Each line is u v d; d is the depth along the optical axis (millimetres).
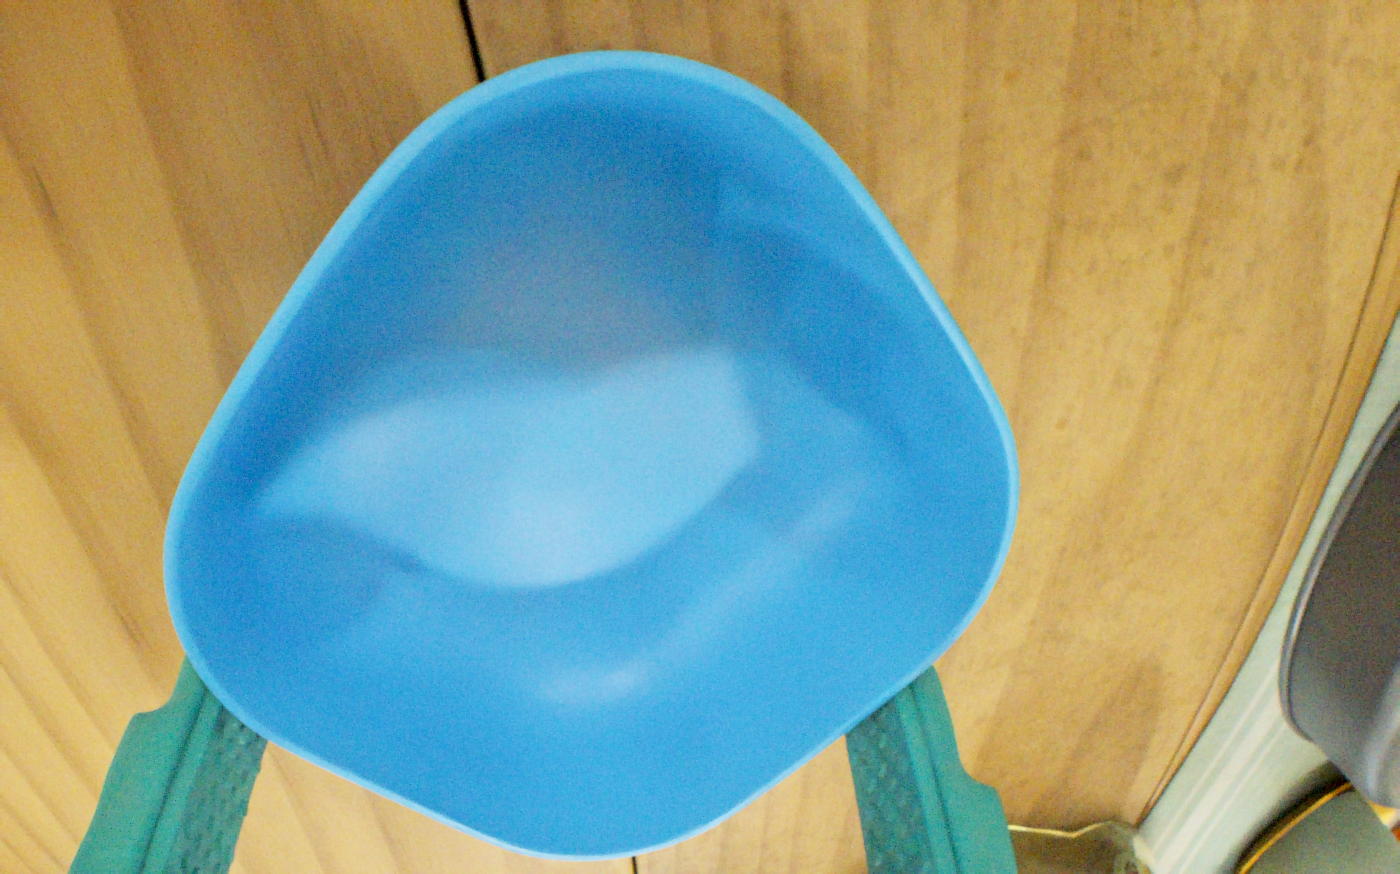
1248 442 113
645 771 140
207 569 93
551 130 68
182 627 88
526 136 69
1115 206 81
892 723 108
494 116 57
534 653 143
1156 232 83
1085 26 59
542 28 67
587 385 105
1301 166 66
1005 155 77
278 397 91
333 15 64
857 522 114
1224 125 65
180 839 96
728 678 134
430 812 120
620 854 133
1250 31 51
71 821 174
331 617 122
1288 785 215
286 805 179
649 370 104
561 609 138
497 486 118
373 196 54
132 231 82
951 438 87
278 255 89
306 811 182
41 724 150
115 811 96
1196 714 183
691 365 103
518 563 130
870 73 70
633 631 141
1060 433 116
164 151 74
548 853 131
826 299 84
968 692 170
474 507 121
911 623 106
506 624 138
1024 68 66
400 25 66
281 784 174
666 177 75
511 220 83
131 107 68
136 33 61
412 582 128
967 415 79
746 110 50
